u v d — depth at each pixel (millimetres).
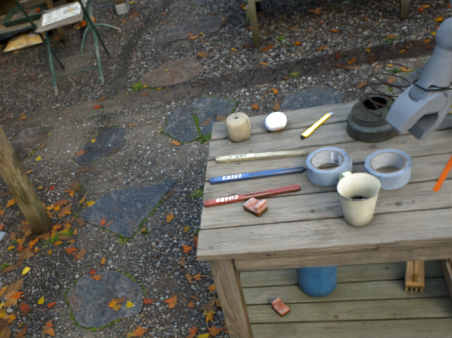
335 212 1413
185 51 3988
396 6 3529
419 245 1294
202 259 1466
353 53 3318
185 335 2298
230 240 1457
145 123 3488
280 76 3388
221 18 4150
